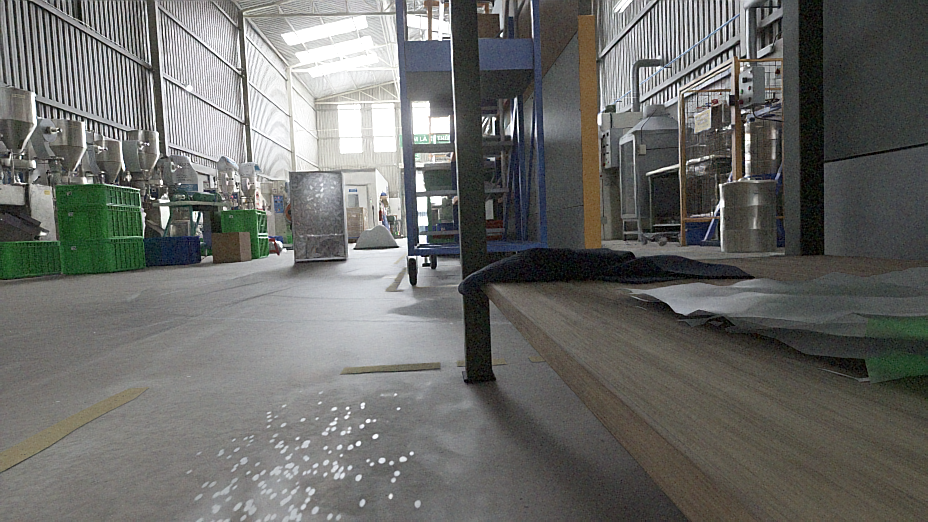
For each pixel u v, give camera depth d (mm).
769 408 171
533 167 3217
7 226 4874
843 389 186
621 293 469
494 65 2246
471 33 777
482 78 2369
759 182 3509
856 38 788
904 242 724
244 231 6336
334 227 4943
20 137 4972
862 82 781
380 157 24852
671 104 7247
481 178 789
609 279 570
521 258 598
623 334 295
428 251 2247
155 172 9489
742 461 134
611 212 7681
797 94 820
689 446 144
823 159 822
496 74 2317
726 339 271
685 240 4804
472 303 798
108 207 4643
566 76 2383
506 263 610
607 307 393
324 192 4913
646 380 207
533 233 3314
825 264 659
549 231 2869
